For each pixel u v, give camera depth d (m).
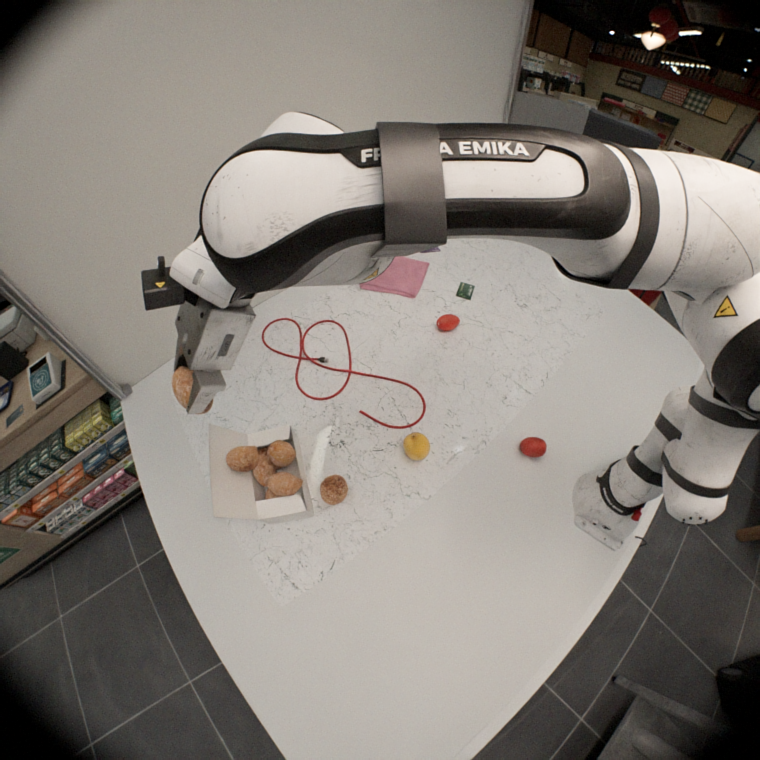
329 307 0.997
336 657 0.457
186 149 0.523
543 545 0.590
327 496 0.618
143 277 0.234
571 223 0.124
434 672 0.439
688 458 0.313
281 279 0.161
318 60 0.546
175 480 0.660
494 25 0.692
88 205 0.442
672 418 0.395
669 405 0.416
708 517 0.283
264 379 0.840
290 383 0.834
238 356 0.885
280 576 0.553
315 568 0.569
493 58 0.804
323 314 0.979
